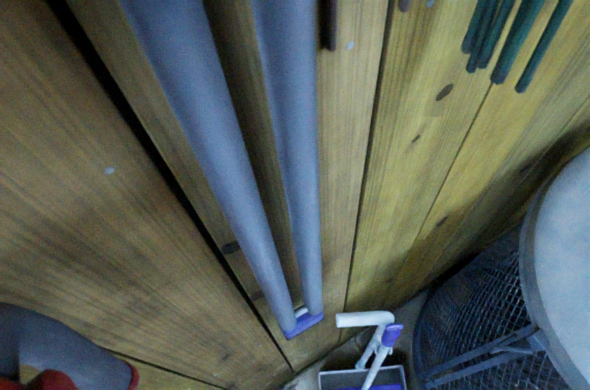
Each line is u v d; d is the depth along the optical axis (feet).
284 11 0.599
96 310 1.303
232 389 3.592
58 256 1.007
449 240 3.805
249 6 0.760
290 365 4.740
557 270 2.391
